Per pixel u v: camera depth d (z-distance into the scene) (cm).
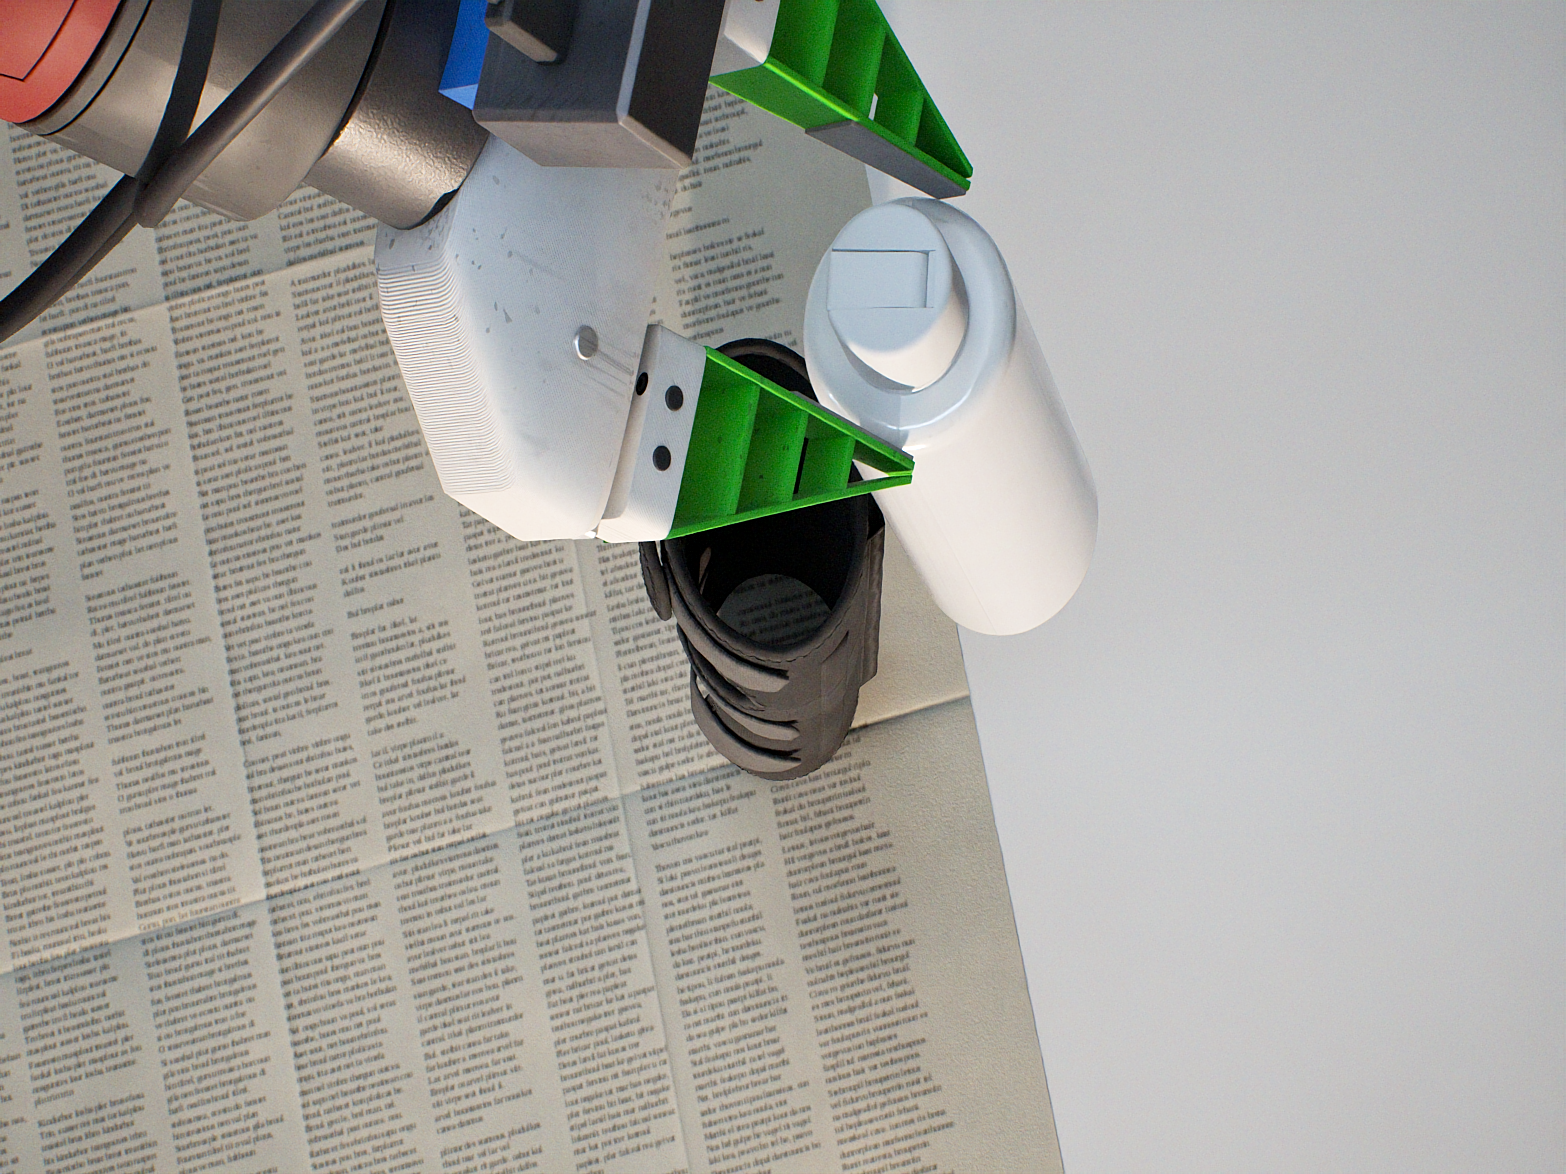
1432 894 140.3
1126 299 143.6
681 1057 139.5
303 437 143.0
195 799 141.1
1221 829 140.7
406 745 141.3
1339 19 145.2
